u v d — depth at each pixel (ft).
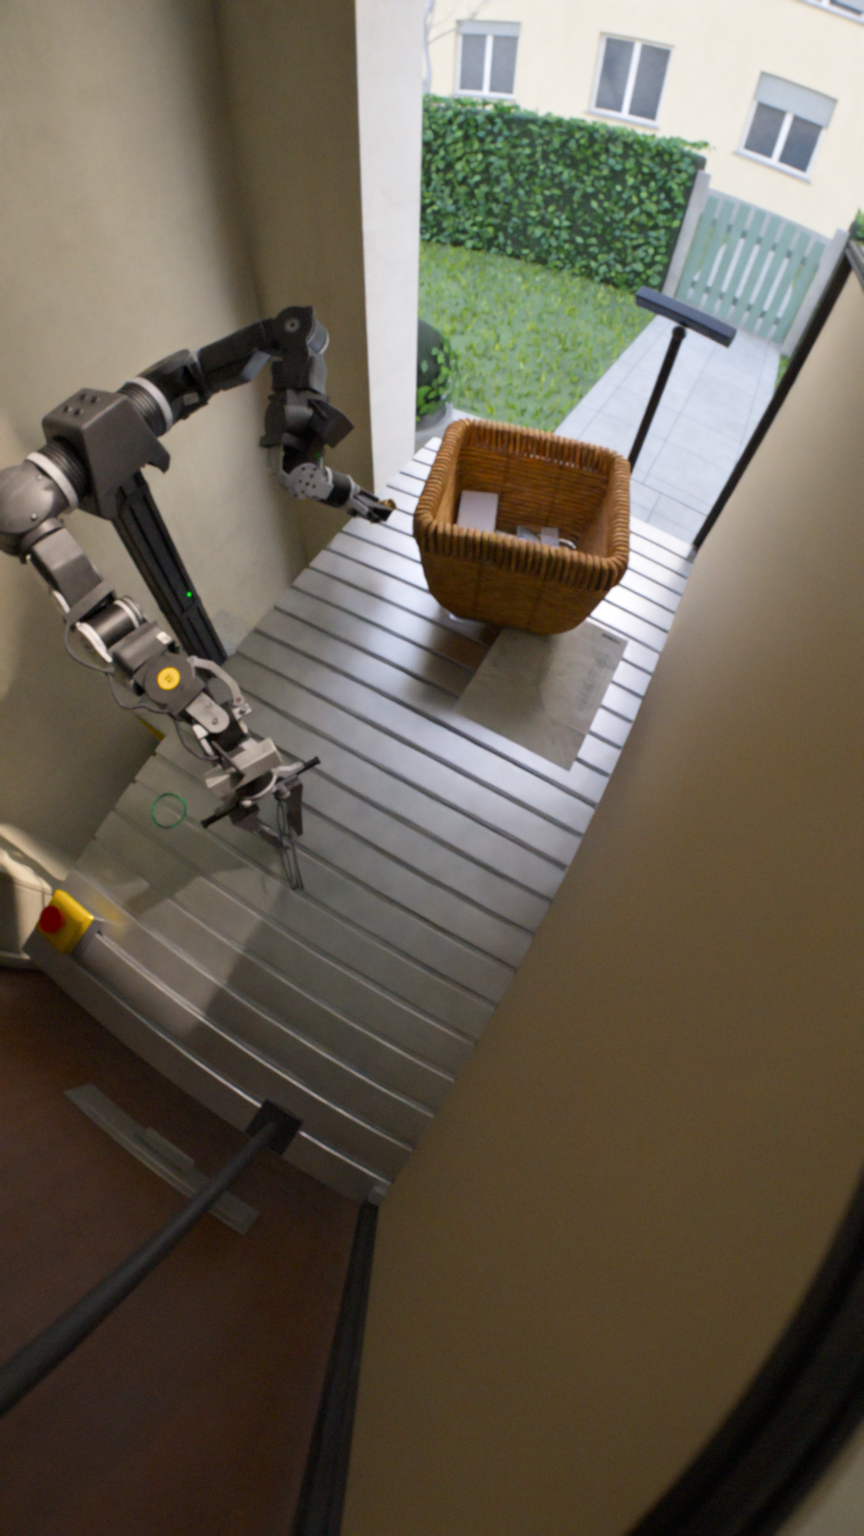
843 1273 0.199
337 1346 0.915
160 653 1.993
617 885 1.550
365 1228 1.641
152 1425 0.618
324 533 5.171
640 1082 0.754
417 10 1.203
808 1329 0.187
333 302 2.827
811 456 1.360
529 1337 0.509
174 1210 1.568
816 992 0.484
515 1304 0.602
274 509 4.747
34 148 1.184
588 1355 0.396
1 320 1.722
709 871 0.959
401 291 2.929
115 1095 2.135
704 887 0.944
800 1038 0.467
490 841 2.569
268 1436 0.735
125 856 2.507
